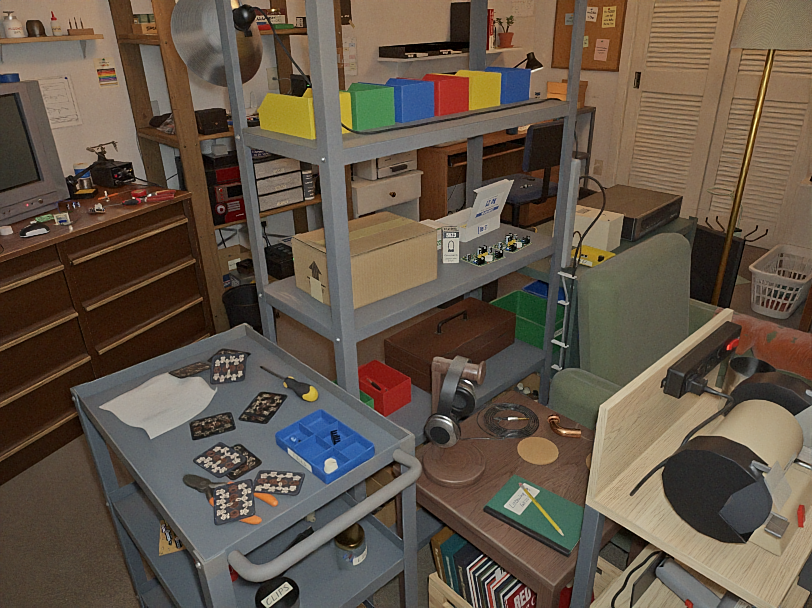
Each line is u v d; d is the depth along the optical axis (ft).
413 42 12.678
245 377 4.325
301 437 3.686
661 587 3.855
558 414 5.024
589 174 15.316
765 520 2.529
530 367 6.013
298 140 3.889
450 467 4.382
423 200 12.387
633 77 13.798
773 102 12.063
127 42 8.569
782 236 12.670
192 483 3.310
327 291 4.454
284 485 3.290
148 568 5.904
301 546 2.825
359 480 3.350
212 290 9.404
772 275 9.862
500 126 4.542
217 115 8.680
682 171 13.687
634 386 2.967
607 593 3.825
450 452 4.529
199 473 3.434
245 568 2.735
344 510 4.424
